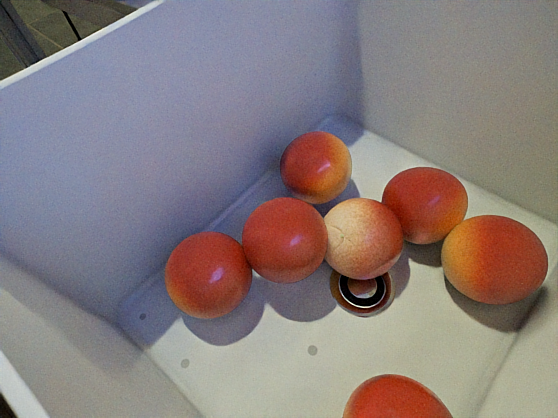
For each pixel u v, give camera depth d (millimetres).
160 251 524
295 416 439
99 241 432
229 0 402
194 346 486
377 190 608
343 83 645
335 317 498
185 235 549
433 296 509
